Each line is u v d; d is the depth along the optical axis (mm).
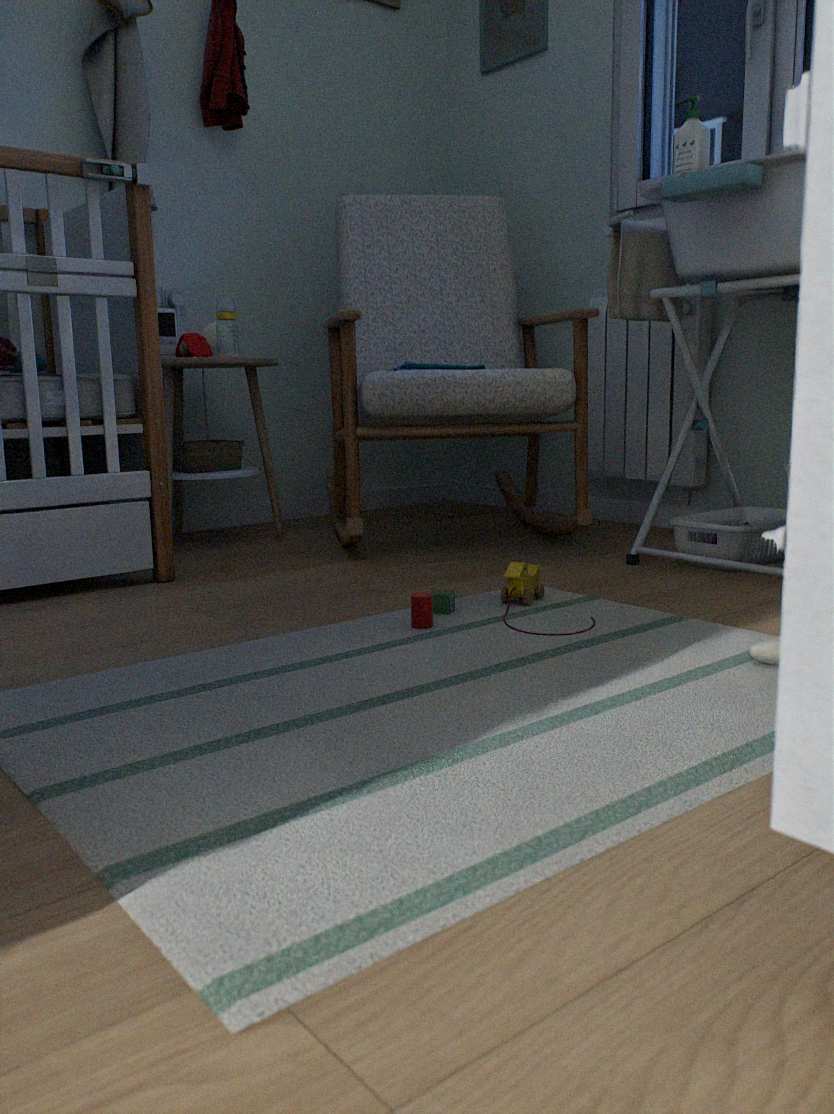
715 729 1182
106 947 755
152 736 1192
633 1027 650
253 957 728
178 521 2831
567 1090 594
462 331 2776
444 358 2754
